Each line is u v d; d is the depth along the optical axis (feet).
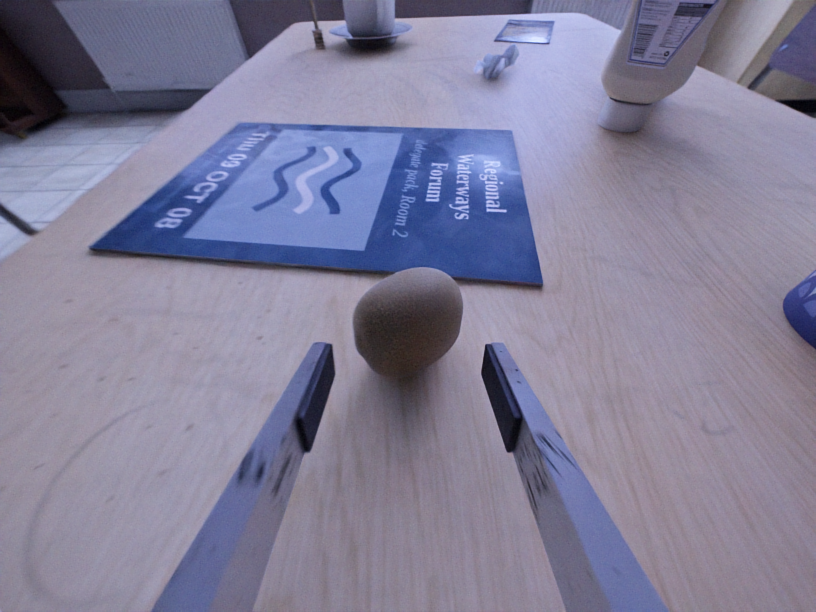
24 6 6.460
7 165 6.170
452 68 1.463
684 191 0.746
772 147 0.879
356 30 1.706
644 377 0.443
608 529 0.166
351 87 1.318
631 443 0.387
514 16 2.291
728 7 6.345
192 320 0.530
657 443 0.386
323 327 0.513
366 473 0.373
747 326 0.494
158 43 6.734
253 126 1.046
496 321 0.512
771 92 6.378
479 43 1.772
